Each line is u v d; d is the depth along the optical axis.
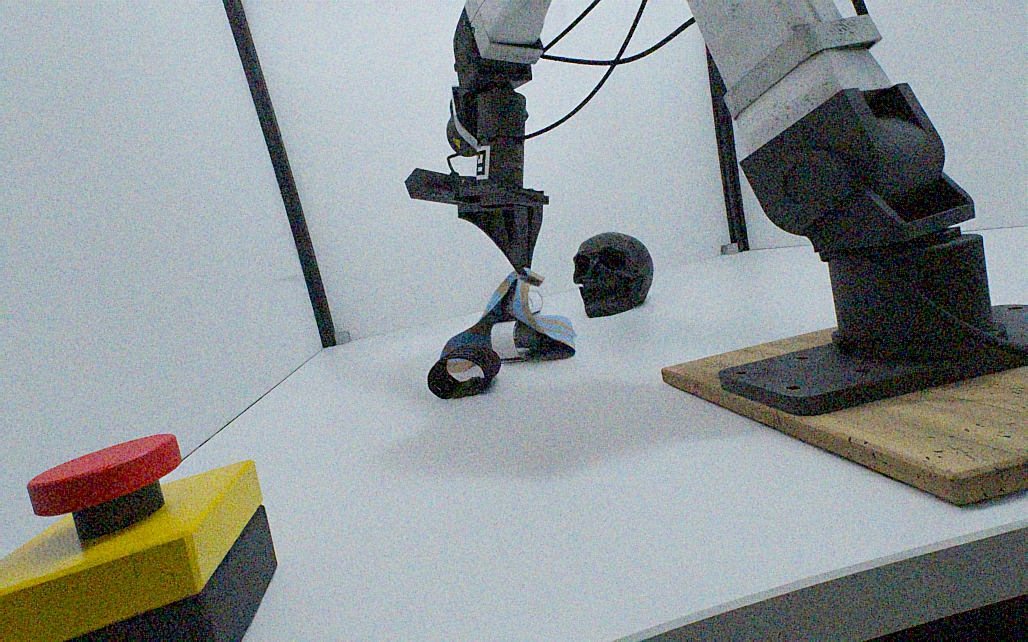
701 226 1.381
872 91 0.305
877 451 0.222
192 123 0.722
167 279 0.532
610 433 0.317
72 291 0.392
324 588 0.223
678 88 1.343
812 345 0.379
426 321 1.254
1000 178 0.836
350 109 1.191
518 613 0.181
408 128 1.218
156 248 0.527
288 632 0.202
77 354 0.381
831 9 0.313
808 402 0.262
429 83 1.221
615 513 0.228
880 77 0.310
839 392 0.263
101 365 0.403
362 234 1.212
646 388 0.390
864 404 0.265
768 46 0.315
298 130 1.173
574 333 0.661
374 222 1.216
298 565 0.247
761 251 1.280
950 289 0.277
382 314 1.232
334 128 1.187
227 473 0.230
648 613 0.170
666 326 0.606
